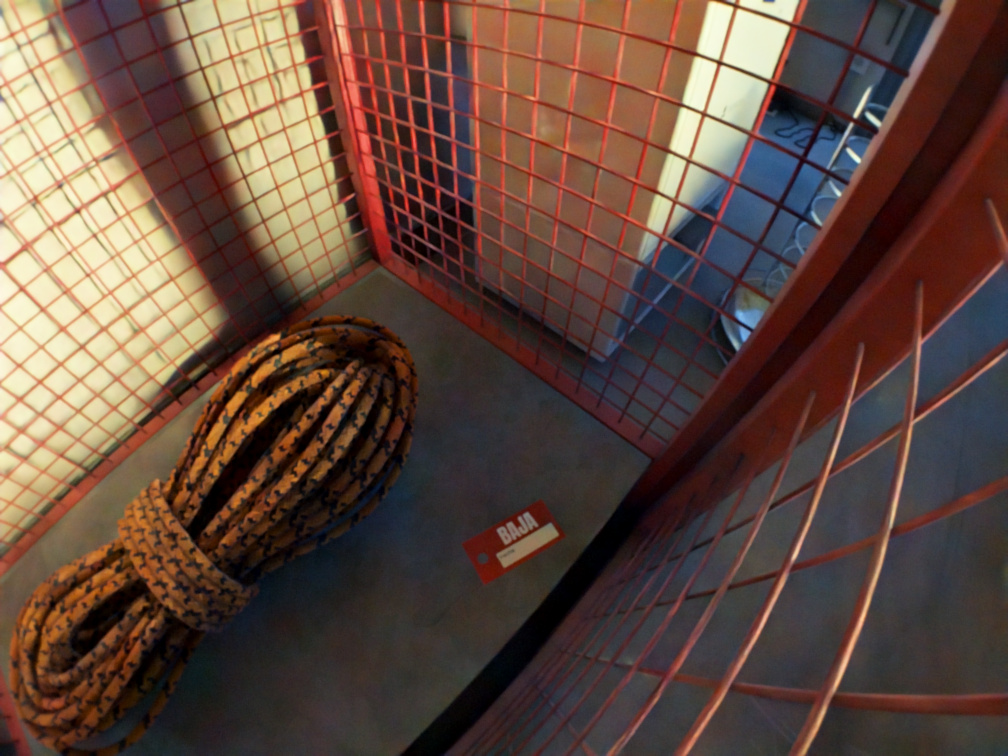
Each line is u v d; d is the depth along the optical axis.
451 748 0.313
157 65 0.262
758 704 0.354
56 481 0.375
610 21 0.274
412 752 0.335
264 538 0.314
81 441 0.361
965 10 0.069
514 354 0.511
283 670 0.304
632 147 0.344
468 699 0.368
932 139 0.107
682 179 0.234
